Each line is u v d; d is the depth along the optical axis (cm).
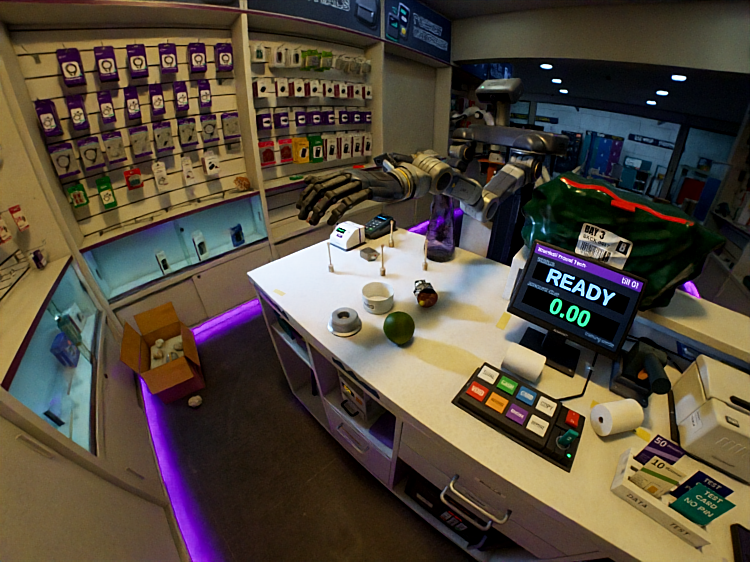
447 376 50.7
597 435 34.6
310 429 116.1
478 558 57.6
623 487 24.2
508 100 80.2
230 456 99.0
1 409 27.7
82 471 41.5
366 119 217.0
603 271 42.7
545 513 27.7
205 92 121.3
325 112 189.6
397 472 72.8
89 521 33.6
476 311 68.4
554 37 174.7
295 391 122.4
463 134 107.8
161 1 77.9
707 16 89.3
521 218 110.0
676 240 33.6
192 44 104.0
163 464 88.7
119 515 43.6
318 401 118.1
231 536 68.7
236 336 171.7
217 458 97.1
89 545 29.5
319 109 196.0
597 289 43.0
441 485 50.6
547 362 50.6
